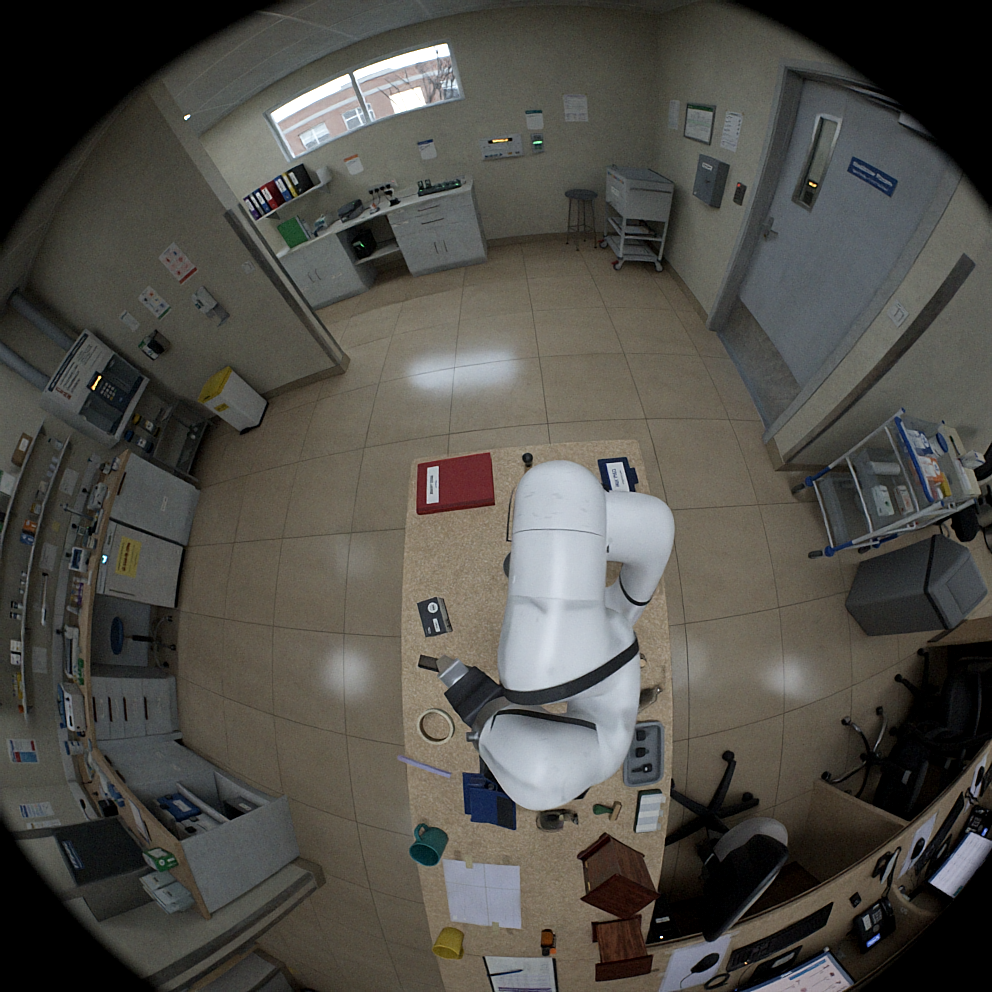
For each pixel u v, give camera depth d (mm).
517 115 1195
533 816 574
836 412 929
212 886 461
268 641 1625
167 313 1134
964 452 578
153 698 1326
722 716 1181
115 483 1230
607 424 1742
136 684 1210
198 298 1112
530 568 227
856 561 1243
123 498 1323
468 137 1410
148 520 1571
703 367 1795
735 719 1160
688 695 1250
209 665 1631
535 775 181
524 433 1795
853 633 1127
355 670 1507
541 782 179
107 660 1193
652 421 1711
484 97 1003
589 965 335
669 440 1660
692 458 1607
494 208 2208
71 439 951
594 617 218
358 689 1473
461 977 341
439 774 626
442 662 414
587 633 212
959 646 684
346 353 2338
